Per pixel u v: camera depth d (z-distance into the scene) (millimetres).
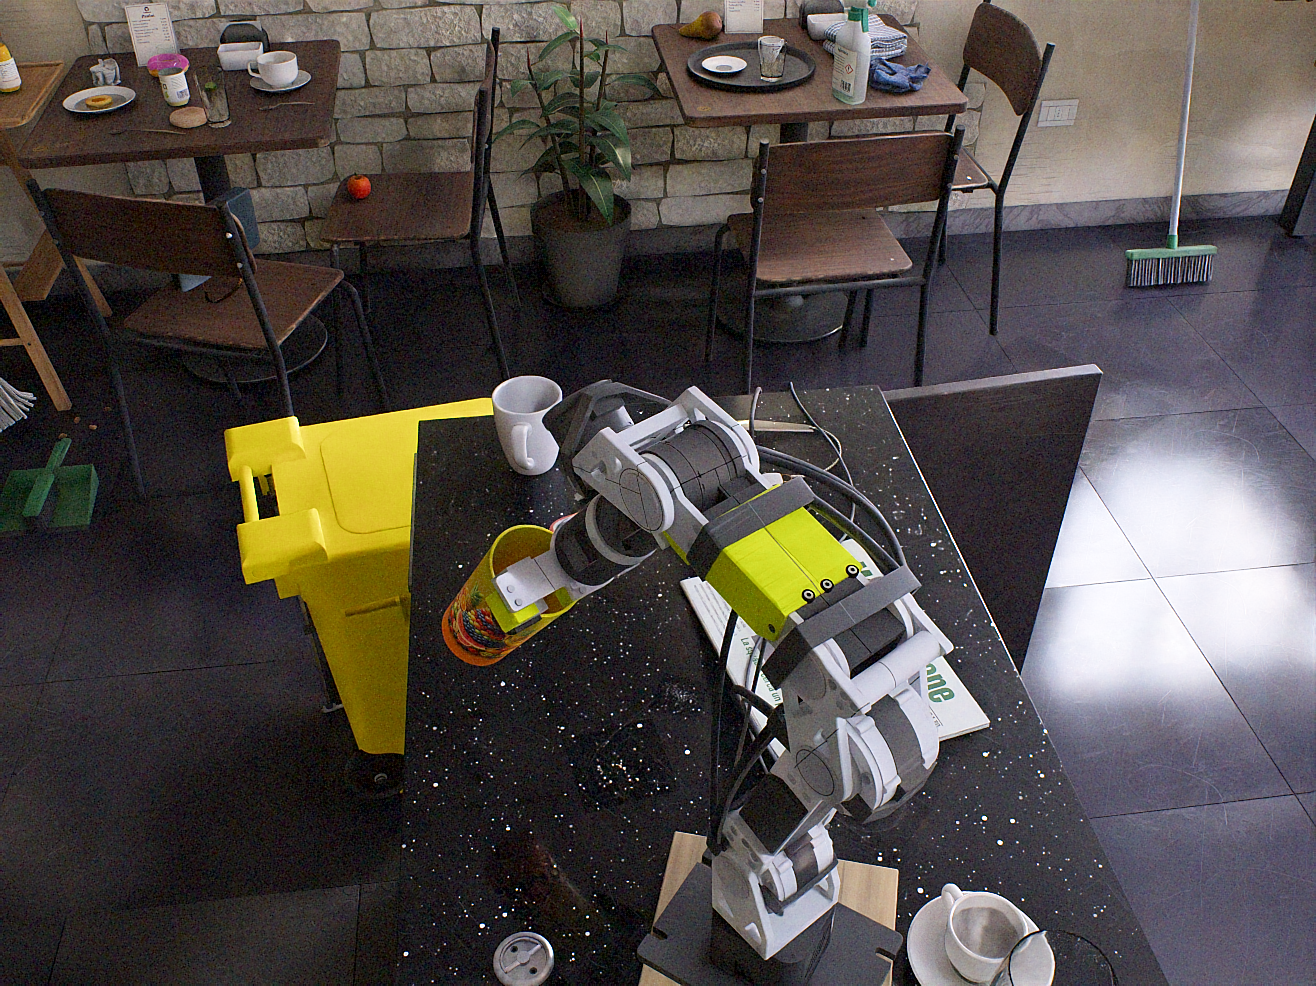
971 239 3972
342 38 3363
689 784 1119
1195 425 3148
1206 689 2436
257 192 3608
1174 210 3635
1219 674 2467
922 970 958
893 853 1059
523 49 3442
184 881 2107
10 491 2937
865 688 669
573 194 3659
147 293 3734
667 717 1182
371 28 3353
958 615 1289
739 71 3074
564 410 823
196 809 2226
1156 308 3617
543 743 1158
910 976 969
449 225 3070
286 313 2733
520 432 1394
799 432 1551
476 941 996
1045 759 1138
